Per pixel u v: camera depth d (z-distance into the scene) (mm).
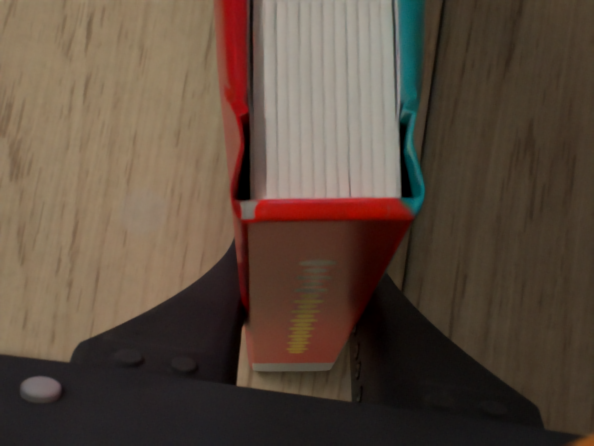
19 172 371
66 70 377
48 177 371
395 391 214
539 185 374
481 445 189
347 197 165
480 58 380
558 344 365
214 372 210
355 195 165
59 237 368
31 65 377
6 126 374
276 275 201
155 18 381
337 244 176
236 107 164
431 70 380
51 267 367
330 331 272
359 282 209
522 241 370
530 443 191
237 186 166
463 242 370
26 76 377
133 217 370
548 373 364
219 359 214
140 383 190
